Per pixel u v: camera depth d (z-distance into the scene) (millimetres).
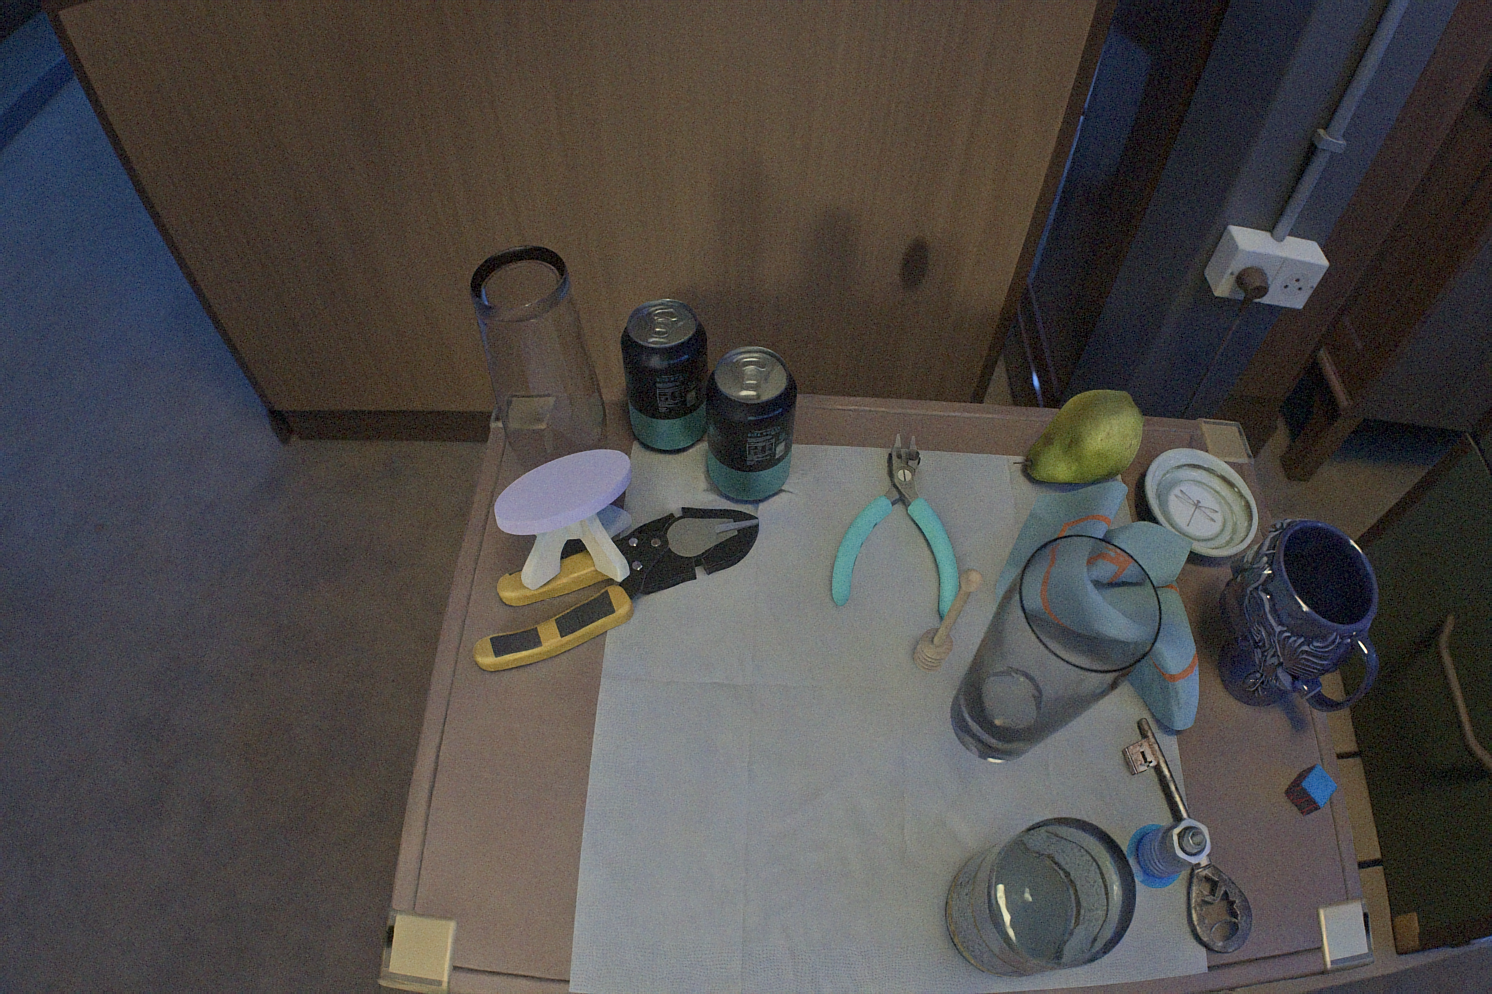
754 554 550
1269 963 405
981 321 1093
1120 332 994
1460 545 681
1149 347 913
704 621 523
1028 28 727
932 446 605
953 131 843
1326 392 1260
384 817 1032
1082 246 1158
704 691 498
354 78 778
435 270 1032
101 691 1095
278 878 972
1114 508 514
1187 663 466
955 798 465
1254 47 632
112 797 1005
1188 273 810
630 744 478
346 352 1166
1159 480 581
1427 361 1080
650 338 516
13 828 955
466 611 524
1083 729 488
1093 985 404
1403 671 759
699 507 569
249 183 887
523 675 500
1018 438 612
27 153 2054
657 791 464
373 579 1229
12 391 1445
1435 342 1043
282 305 1075
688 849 446
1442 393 1139
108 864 950
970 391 1218
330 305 1080
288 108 802
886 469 591
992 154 865
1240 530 556
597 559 510
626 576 509
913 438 595
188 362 1482
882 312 1089
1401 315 1049
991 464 596
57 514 1273
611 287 1062
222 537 1260
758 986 406
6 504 1281
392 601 1210
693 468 587
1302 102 610
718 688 499
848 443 604
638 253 1012
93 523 1265
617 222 970
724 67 788
